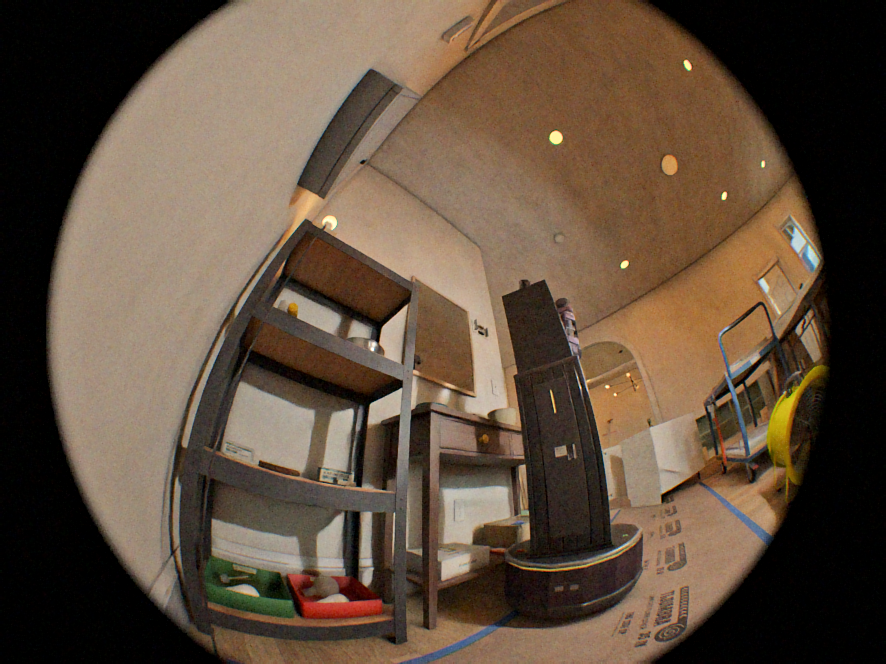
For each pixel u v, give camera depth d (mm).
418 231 2019
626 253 2761
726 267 1943
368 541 664
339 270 931
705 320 2250
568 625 228
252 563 342
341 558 560
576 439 645
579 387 729
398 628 280
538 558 477
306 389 825
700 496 667
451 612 438
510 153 1929
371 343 736
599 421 6114
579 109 1386
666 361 2713
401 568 414
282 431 685
